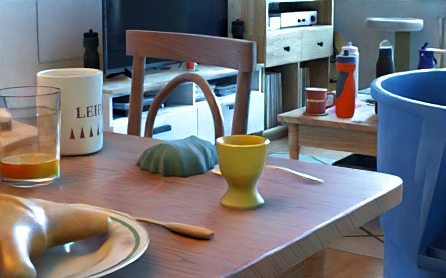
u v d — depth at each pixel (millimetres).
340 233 724
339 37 5314
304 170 883
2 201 563
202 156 880
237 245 642
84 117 944
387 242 1330
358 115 3060
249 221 704
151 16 3825
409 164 1184
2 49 3470
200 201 765
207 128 4024
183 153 865
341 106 2981
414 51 5163
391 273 1308
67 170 885
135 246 584
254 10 4378
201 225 693
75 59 3845
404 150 1193
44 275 558
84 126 947
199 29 4145
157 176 859
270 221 703
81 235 604
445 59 4917
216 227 687
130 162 922
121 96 3827
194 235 657
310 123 2996
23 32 3556
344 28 5432
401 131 1196
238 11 4440
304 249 671
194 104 3946
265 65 4402
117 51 3664
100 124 970
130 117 1611
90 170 885
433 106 1107
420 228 1082
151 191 800
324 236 699
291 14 4694
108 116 3466
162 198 775
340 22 5441
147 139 1047
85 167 898
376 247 2833
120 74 3764
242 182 738
